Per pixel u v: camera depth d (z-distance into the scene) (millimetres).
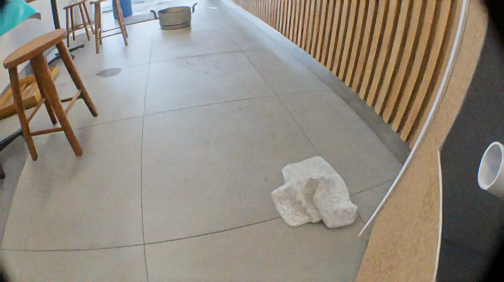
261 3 1790
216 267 549
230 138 910
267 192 730
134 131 930
